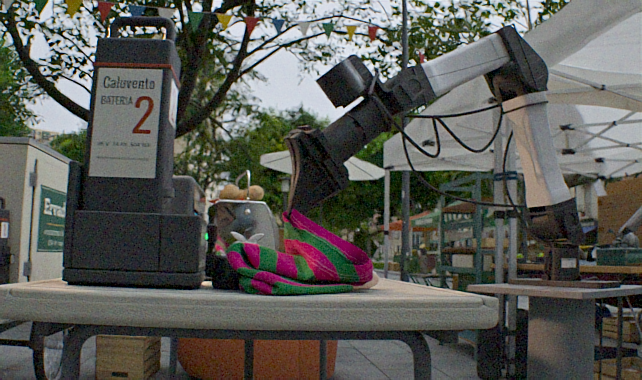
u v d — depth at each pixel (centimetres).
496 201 340.4
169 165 73.6
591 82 350.0
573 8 258.9
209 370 284.9
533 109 87.6
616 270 234.5
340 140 74.0
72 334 65.2
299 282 68.5
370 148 3696.7
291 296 62.2
